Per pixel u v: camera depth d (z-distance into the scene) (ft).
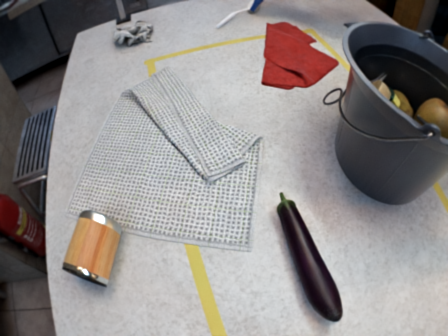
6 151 3.452
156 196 1.577
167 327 1.168
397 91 1.558
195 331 1.159
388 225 1.417
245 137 1.755
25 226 2.910
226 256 1.381
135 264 1.357
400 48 1.425
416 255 1.290
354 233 1.410
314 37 2.538
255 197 1.555
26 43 5.969
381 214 1.460
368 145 1.263
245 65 2.253
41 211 3.707
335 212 1.490
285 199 1.433
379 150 1.205
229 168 1.632
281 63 2.215
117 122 1.926
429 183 1.204
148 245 1.420
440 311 1.062
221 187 1.598
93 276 1.111
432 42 1.287
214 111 1.952
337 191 1.564
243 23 2.709
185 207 1.533
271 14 2.843
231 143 1.710
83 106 2.077
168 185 1.615
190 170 1.670
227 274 1.326
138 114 1.959
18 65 6.372
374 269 1.281
